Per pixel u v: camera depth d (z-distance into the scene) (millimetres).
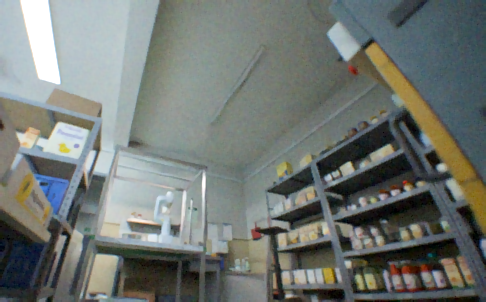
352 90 2647
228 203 4240
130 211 3353
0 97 1333
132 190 3542
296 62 2530
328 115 2932
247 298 3007
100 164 3529
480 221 225
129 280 2396
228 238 3828
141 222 3235
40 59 2497
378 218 2013
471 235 1272
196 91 2967
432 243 1542
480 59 247
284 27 2181
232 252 3737
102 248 2093
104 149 3666
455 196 1251
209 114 3358
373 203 1727
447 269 1204
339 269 1852
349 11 489
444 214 1264
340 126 2707
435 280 1260
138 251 2175
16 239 750
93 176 3477
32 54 2479
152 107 3251
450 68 281
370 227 1882
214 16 2114
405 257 1728
